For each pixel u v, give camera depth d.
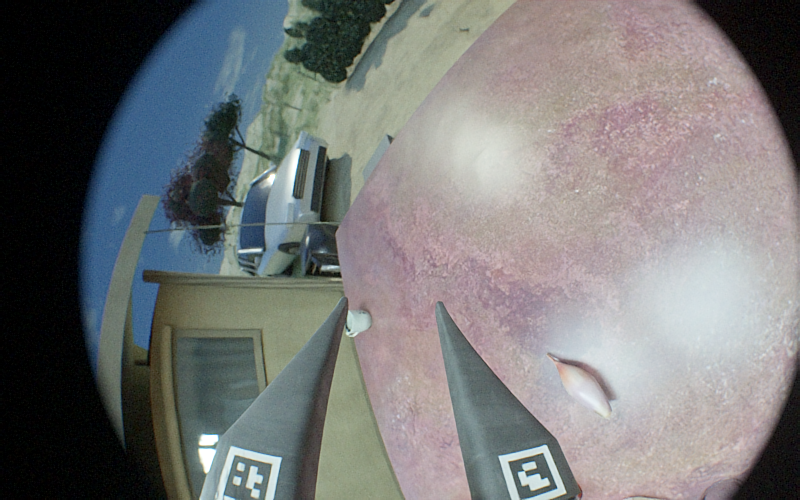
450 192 0.498
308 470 0.052
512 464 0.059
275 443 0.051
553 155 0.340
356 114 3.312
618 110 0.260
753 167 0.130
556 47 0.320
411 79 2.246
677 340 0.207
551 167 0.343
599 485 0.235
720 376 0.158
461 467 0.423
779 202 0.108
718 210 0.174
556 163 0.337
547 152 0.347
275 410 0.062
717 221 0.176
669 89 0.198
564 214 0.328
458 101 0.498
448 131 0.515
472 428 0.072
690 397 0.181
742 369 0.137
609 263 0.280
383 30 3.269
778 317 0.109
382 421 0.643
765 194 0.122
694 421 0.169
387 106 2.557
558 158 0.334
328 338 0.100
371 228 0.733
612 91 0.262
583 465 0.261
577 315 0.307
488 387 0.088
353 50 3.498
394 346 0.608
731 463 0.111
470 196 0.459
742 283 0.151
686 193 0.204
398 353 0.594
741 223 0.151
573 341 0.307
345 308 0.127
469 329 0.441
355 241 0.812
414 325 0.554
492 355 0.401
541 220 0.355
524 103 0.376
